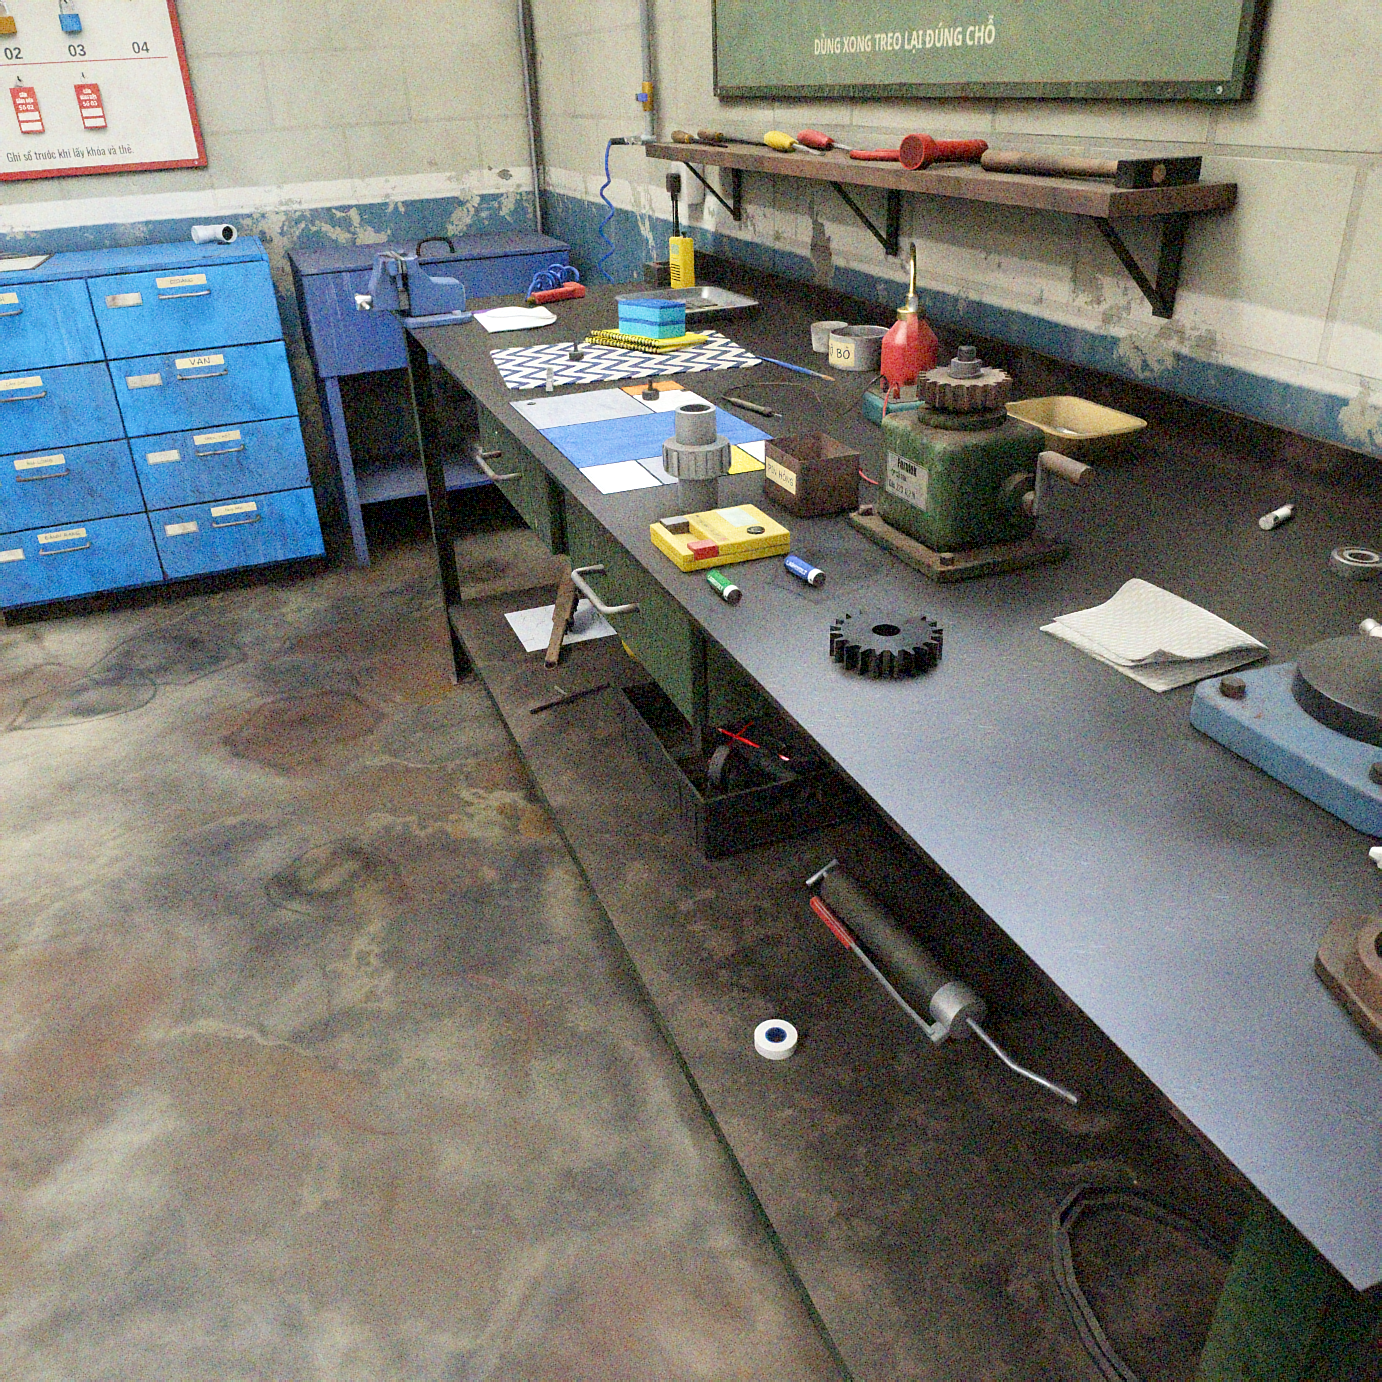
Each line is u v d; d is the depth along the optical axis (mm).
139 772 2467
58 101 3060
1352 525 1104
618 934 1644
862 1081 1387
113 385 2988
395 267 2119
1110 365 1440
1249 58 1141
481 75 3429
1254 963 578
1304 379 1178
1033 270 1539
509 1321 1340
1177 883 636
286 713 2677
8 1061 1732
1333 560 1004
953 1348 1091
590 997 1814
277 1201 1498
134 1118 1628
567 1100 1632
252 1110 1634
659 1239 1430
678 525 1116
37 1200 1509
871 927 1564
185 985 1870
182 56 3118
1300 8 1090
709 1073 1408
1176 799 708
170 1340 1331
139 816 2316
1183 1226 1183
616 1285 1376
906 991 1520
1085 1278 1148
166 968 1908
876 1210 1229
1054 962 585
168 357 2992
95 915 2039
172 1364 1305
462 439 3692
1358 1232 443
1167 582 1000
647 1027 1752
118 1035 1774
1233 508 1156
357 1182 1520
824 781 1794
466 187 3551
